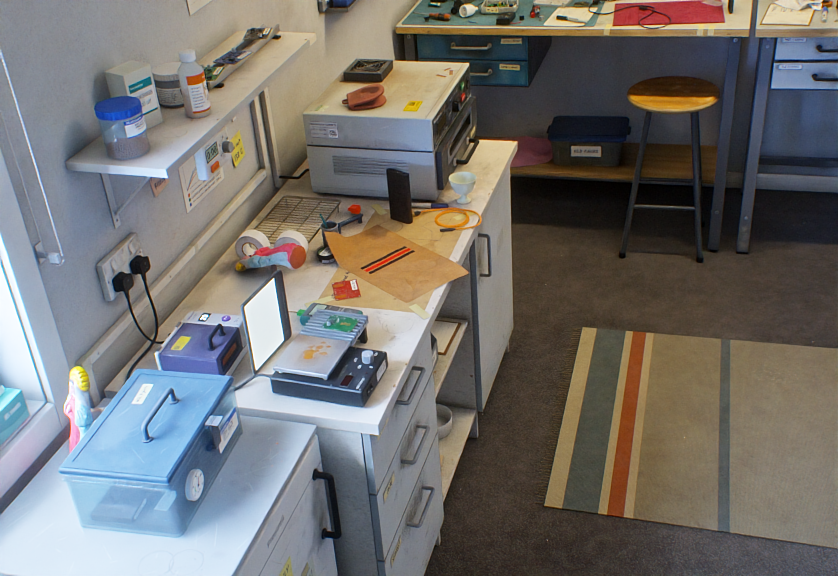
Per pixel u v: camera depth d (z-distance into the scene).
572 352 3.570
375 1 3.744
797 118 4.308
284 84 3.043
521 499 2.980
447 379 3.132
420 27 3.898
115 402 1.954
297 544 2.036
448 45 3.932
